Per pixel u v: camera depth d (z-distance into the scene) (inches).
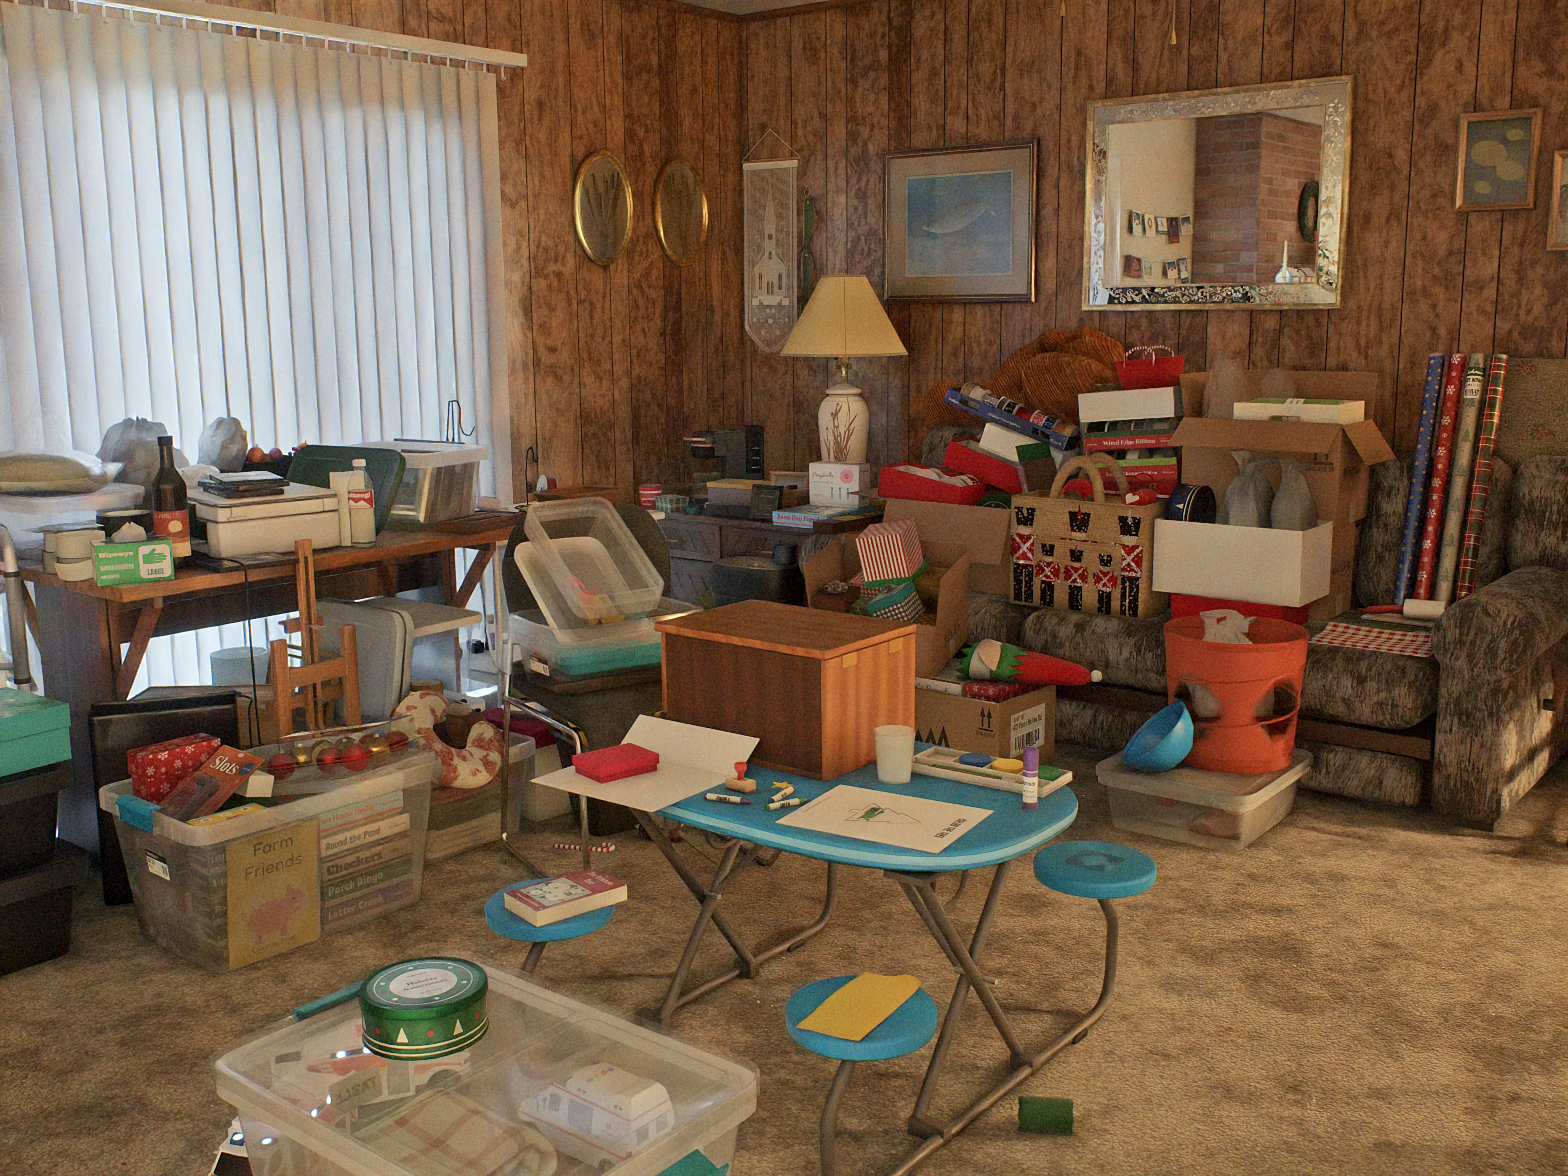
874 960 120.10
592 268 217.38
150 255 161.66
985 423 207.98
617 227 219.79
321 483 156.71
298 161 174.43
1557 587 155.84
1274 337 190.95
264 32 173.44
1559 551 161.09
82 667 138.52
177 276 164.27
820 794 98.45
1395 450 173.86
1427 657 152.75
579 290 215.83
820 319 211.56
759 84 235.67
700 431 223.08
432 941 124.54
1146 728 151.96
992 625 177.14
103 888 132.43
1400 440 183.16
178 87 161.82
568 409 216.50
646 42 221.25
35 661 155.88
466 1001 79.09
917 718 169.18
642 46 220.70
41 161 151.83
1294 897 132.04
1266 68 186.82
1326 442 161.76
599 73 214.61
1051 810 94.92
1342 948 121.55
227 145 167.37
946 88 215.17
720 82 234.61
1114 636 167.58
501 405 201.97
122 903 132.89
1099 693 171.62
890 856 88.36
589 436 220.29
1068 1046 105.89
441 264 191.89
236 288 169.98
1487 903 130.21
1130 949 121.75
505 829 145.94
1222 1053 104.75
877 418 230.73
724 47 234.51
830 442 217.20
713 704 106.43
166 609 146.29
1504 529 166.65
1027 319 212.36
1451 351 178.11
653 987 115.70
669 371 232.20
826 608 171.92
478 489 199.70
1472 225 174.74
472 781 137.95
